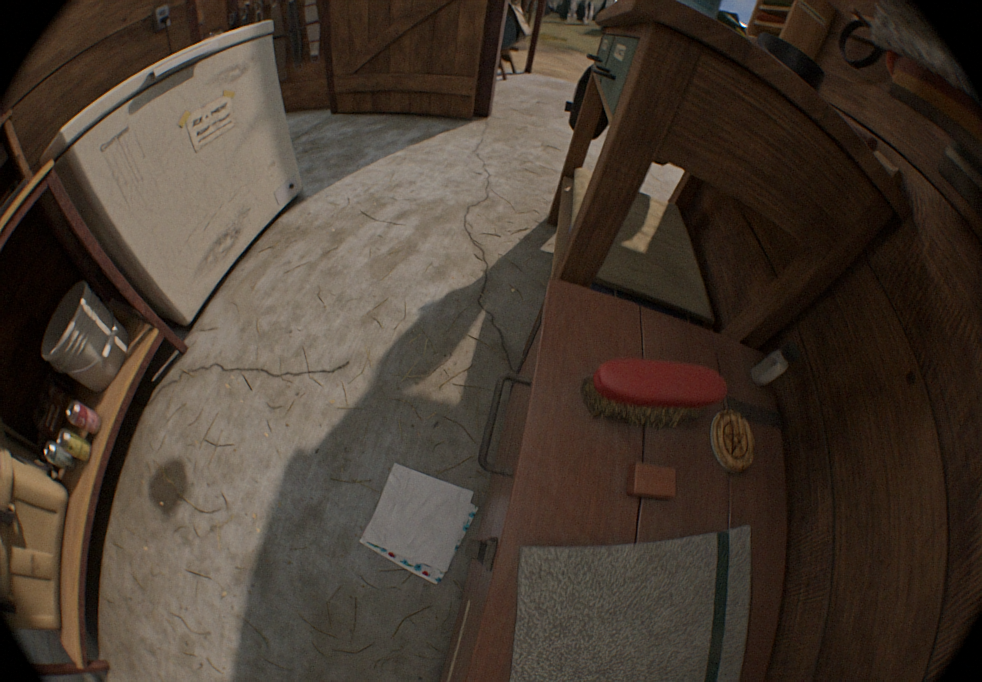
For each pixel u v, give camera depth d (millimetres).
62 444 263
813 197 267
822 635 162
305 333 861
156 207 494
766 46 165
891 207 175
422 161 1429
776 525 315
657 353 441
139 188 407
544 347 419
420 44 1329
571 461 346
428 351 884
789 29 219
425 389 827
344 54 1362
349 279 981
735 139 267
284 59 1402
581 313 458
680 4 144
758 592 262
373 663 464
